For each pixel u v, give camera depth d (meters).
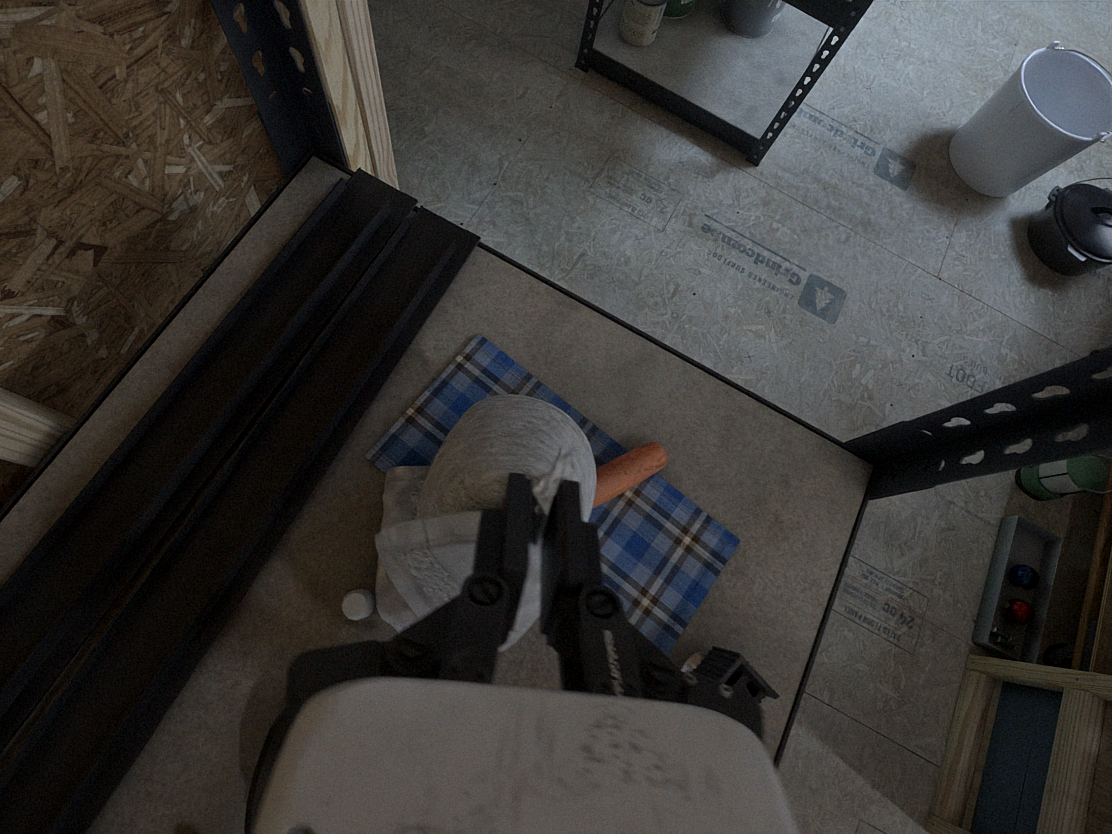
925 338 1.663
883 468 0.544
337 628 0.444
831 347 1.609
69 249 0.488
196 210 0.596
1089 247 1.685
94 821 0.386
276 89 0.474
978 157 1.769
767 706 0.474
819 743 1.316
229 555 0.441
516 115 1.669
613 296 1.554
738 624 0.489
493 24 1.748
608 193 1.642
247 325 0.491
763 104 1.711
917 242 1.755
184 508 0.444
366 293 0.514
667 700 0.143
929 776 1.331
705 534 0.504
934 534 1.499
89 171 0.469
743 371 1.549
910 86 1.933
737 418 0.541
